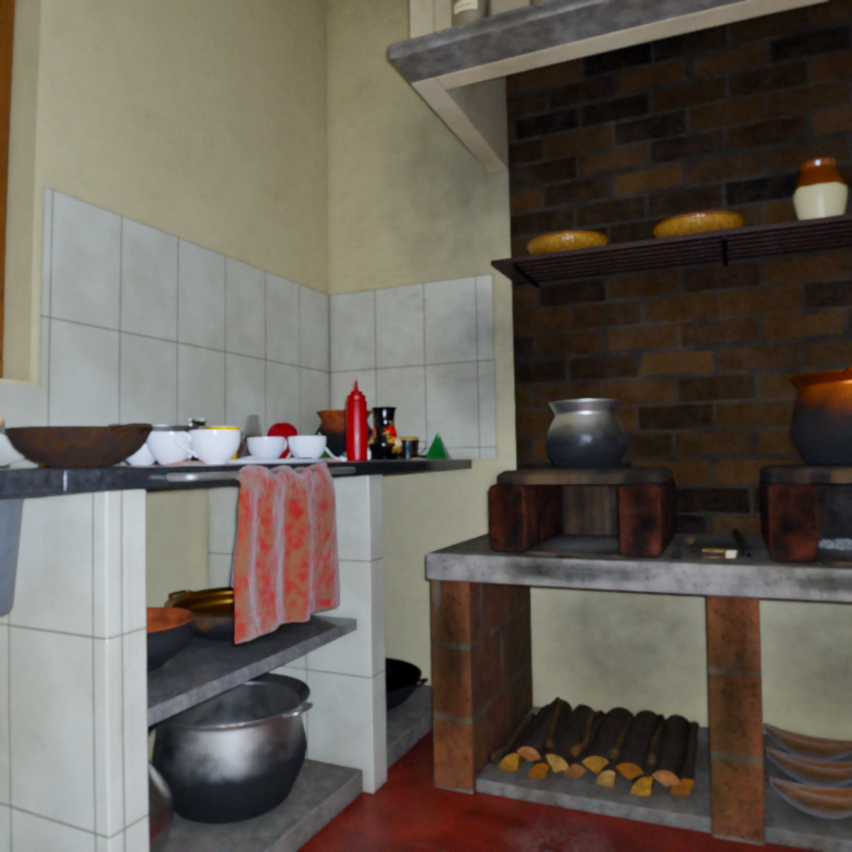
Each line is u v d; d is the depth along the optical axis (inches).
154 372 72.17
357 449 68.62
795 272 78.99
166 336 73.91
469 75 70.09
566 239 79.53
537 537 72.68
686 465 83.04
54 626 42.42
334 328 104.13
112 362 67.20
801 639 77.49
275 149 93.98
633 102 87.32
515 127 93.69
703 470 82.23
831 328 77.26
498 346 93.83
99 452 42.90
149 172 72.89
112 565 41.18
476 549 72.33
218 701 70.51
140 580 43.11
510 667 81.24
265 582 47.97
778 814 60.52
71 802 41.29
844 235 72.35
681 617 82.87
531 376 91.38
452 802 67.25
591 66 89.72
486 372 93.97
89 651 41.09
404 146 100.97
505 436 92.88
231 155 85.40
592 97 89.51
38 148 60.77
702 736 78.30
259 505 48.07
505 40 64.12
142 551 43.36
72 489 37.07
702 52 84.08
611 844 59.10
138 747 42.30
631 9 59.64
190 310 77.40
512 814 64.69
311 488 53.63
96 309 65.66
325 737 71.65
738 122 82.10
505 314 93.61
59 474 36.37
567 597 88.62
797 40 79.72
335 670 71.48
